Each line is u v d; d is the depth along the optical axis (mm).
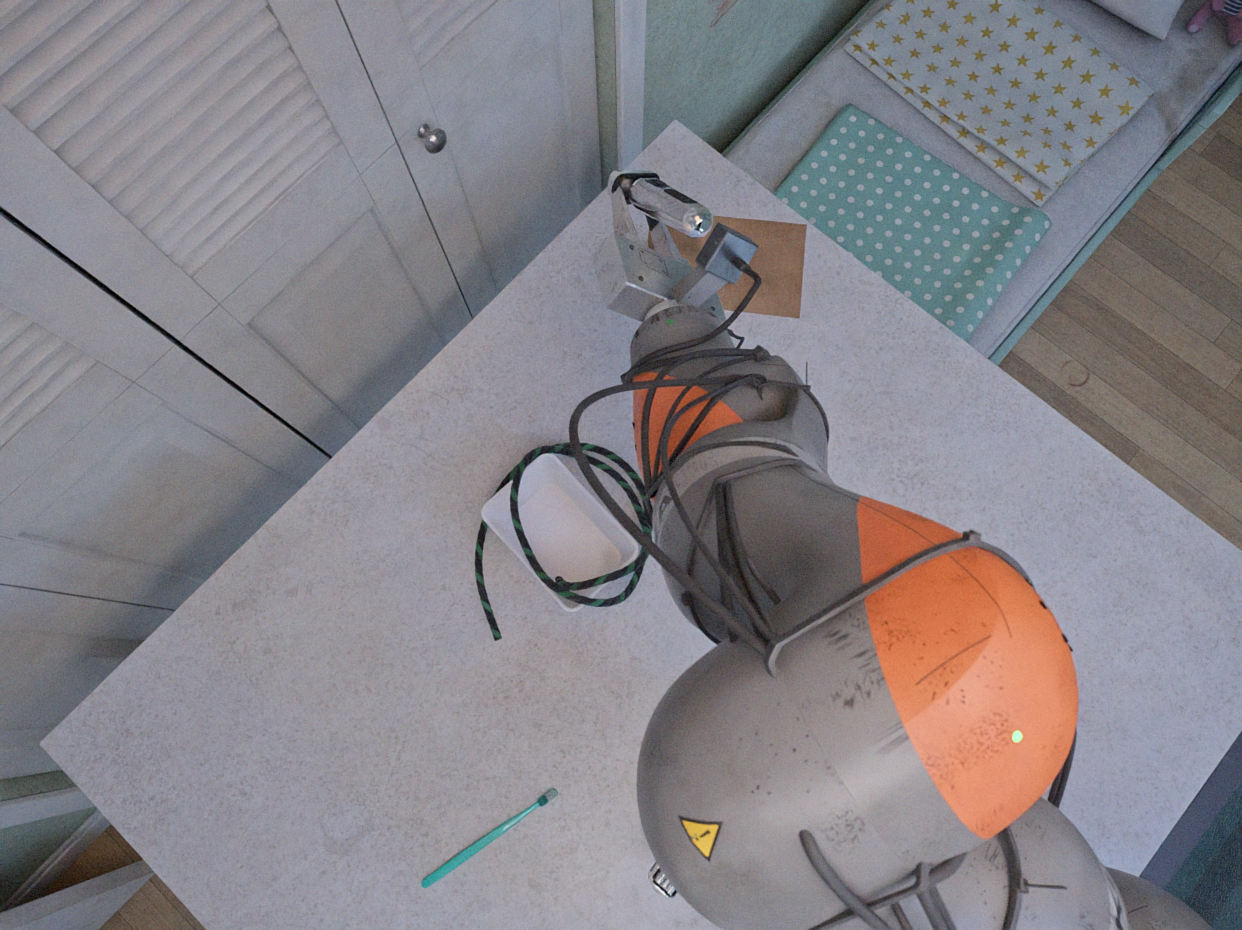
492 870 984
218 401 1149
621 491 1091
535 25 1136
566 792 1003
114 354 942
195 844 993
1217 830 1748
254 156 921
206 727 1025
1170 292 2041
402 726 1023
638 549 1073
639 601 1057
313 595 1062
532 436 1110
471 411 1119
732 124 1879
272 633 1051
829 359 1132
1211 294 2039
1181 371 1993
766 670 374
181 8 746
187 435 1156
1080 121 1766
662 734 400
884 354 1133
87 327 887
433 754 1015
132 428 1050
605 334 1144
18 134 696
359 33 905
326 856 989
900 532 412
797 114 1794
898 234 1696
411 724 1023
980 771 339
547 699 1029
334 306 1213
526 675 1036
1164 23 1777
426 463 1102
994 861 439
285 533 1081
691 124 1694
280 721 1026
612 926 968
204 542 1381
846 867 353
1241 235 2075
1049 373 1995
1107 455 1097
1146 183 1827
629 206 1190
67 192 765
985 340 1670
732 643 407
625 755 1013
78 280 838
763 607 389
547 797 989
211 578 1068
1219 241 2072
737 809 357
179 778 1011
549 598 1059
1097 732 1015
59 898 1463
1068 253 1719
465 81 1099
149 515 1208
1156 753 1009
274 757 1016
